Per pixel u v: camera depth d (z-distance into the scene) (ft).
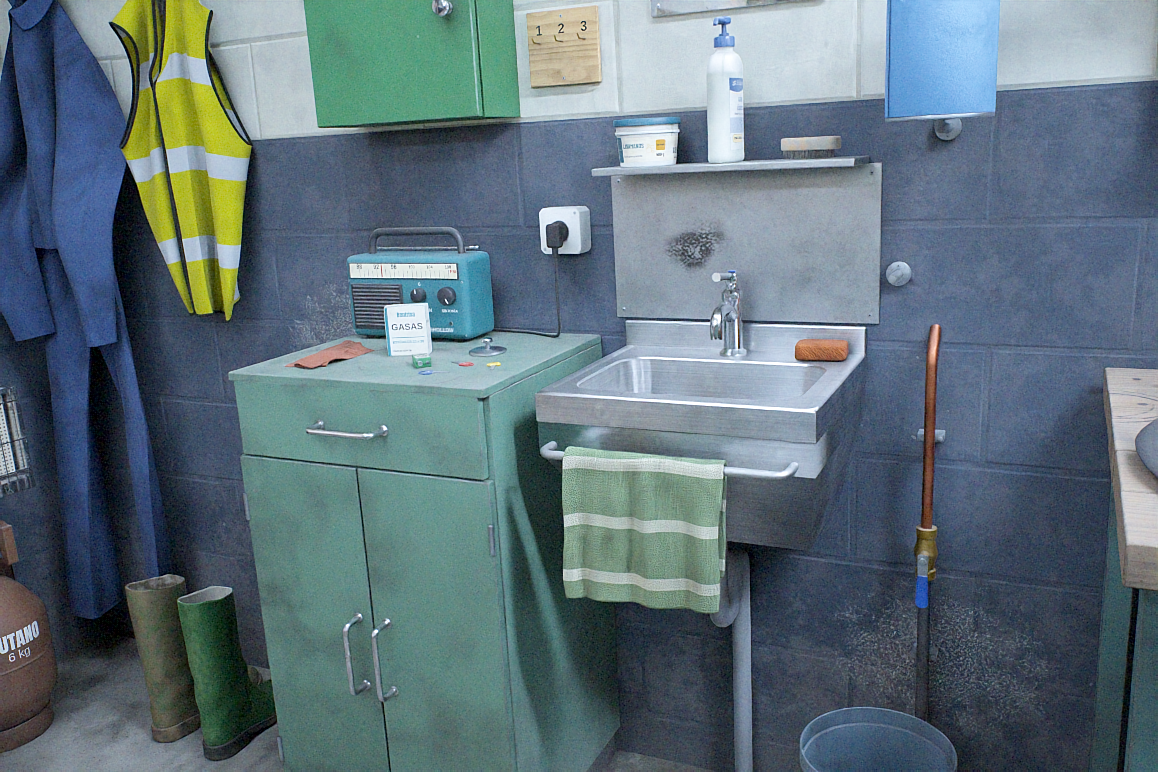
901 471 5.668
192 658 6.916
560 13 5.850
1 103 7.425
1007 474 5.424
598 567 4.942
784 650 6.255
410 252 6.464
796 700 6.299
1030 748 5.729
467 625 5.411
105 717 7.749
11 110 7.497
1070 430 5.234
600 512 4.878
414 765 5.834
